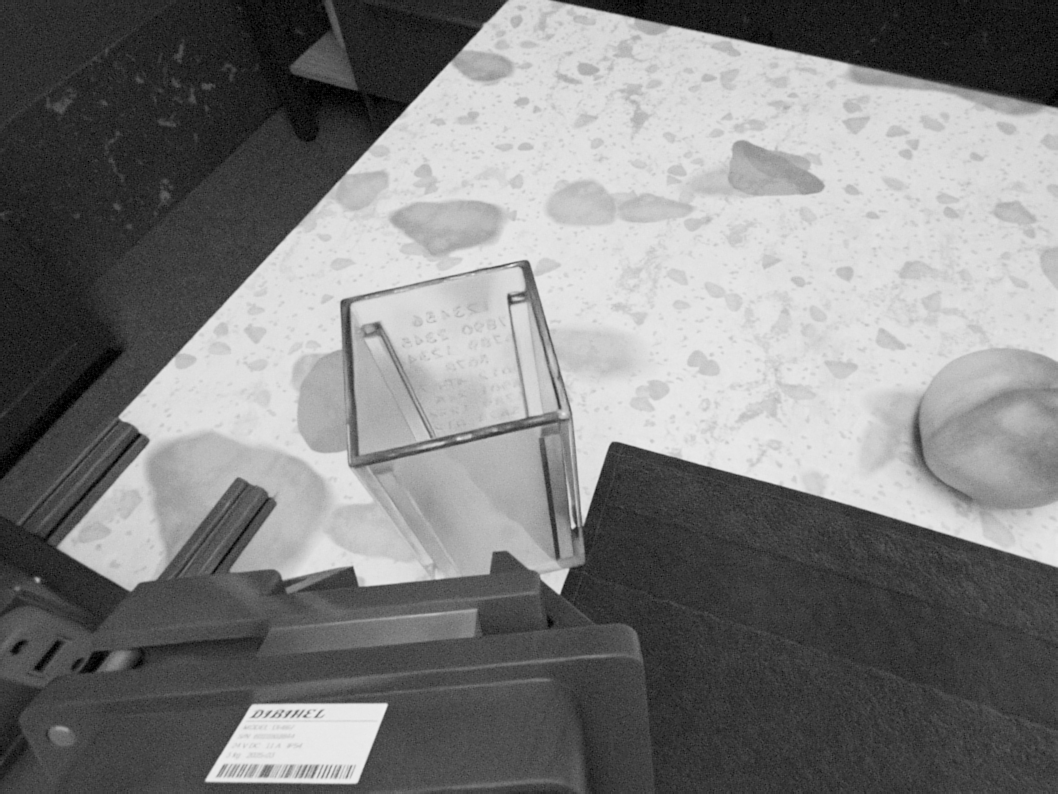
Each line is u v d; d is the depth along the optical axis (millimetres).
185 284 1573
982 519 356
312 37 1976
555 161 530
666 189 507
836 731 300
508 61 609
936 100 554
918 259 459
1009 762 291
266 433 402
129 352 1467
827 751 296
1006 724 299
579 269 465
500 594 123
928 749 295
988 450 315
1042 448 303
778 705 307
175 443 400
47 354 1252
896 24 1511
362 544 361
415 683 108
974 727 299
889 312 434
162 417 411
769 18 1616
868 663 315
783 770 293
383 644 118
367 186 522
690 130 545
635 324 437
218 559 343
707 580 339
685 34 622
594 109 565
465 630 119
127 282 1583
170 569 336
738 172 514
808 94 565
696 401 403
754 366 415
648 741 113
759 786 290
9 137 1321
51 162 1411
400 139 552
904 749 295
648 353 424
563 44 621
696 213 491
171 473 389
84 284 1572
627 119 556
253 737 103
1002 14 1412
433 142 548
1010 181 498
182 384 424
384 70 1488
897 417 392
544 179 518
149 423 409
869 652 318
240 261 1607
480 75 598
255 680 110
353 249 484
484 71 602
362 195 516
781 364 415
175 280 1581
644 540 352
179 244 1647
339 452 393
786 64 590
